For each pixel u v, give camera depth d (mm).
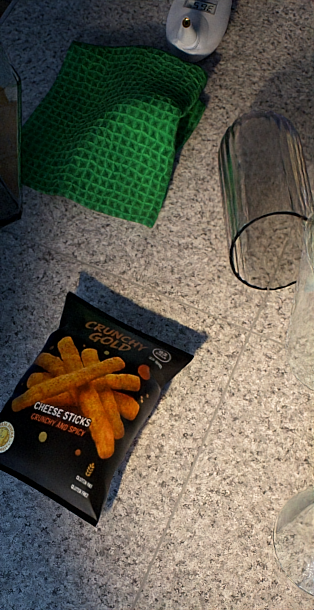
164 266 967
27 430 843
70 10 1126
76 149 1007
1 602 815
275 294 952
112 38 1106
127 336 894
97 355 872
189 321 938
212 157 1029
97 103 1047
